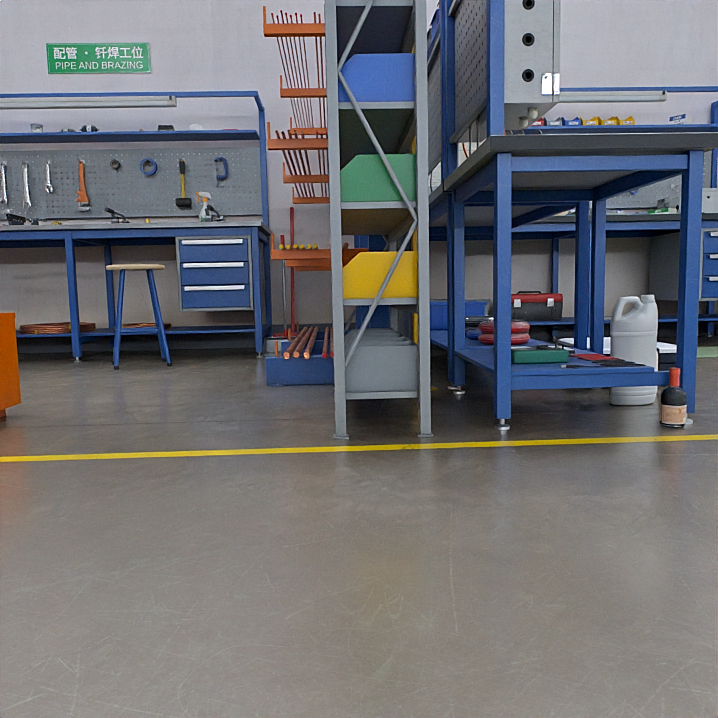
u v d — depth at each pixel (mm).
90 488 1351
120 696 649
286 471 1446
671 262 4351
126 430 1919
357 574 916
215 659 711
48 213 4486
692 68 4610
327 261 3565
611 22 4554
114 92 4071
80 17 4408
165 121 4504
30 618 811
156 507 1222
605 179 2231
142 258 4597
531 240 4695
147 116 4495
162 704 635
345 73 1692
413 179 1727
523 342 2613
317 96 3484
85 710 628
